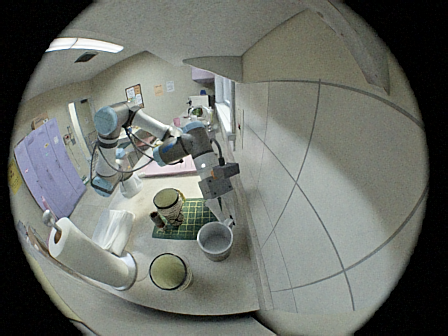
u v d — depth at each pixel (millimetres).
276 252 175
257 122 237
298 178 125
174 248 324
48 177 748
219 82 1360
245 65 244
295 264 116
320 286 61
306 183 111
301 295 83
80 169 1915
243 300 199
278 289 143
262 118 209
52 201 811
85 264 107
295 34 63
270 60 134
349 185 57
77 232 126
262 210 251
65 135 1317
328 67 51
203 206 453
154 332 65
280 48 99
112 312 73
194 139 313
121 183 467
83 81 1433
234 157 578
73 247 95
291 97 113
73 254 88
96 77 1691
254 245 271
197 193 511
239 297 207
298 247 117
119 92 2171
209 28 99
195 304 193
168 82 2284
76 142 1739
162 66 2030
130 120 329
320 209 88
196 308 184
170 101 2563
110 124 229
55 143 919
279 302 126
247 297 204
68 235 94
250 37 127
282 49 97
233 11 58
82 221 1208
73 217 1217
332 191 75
